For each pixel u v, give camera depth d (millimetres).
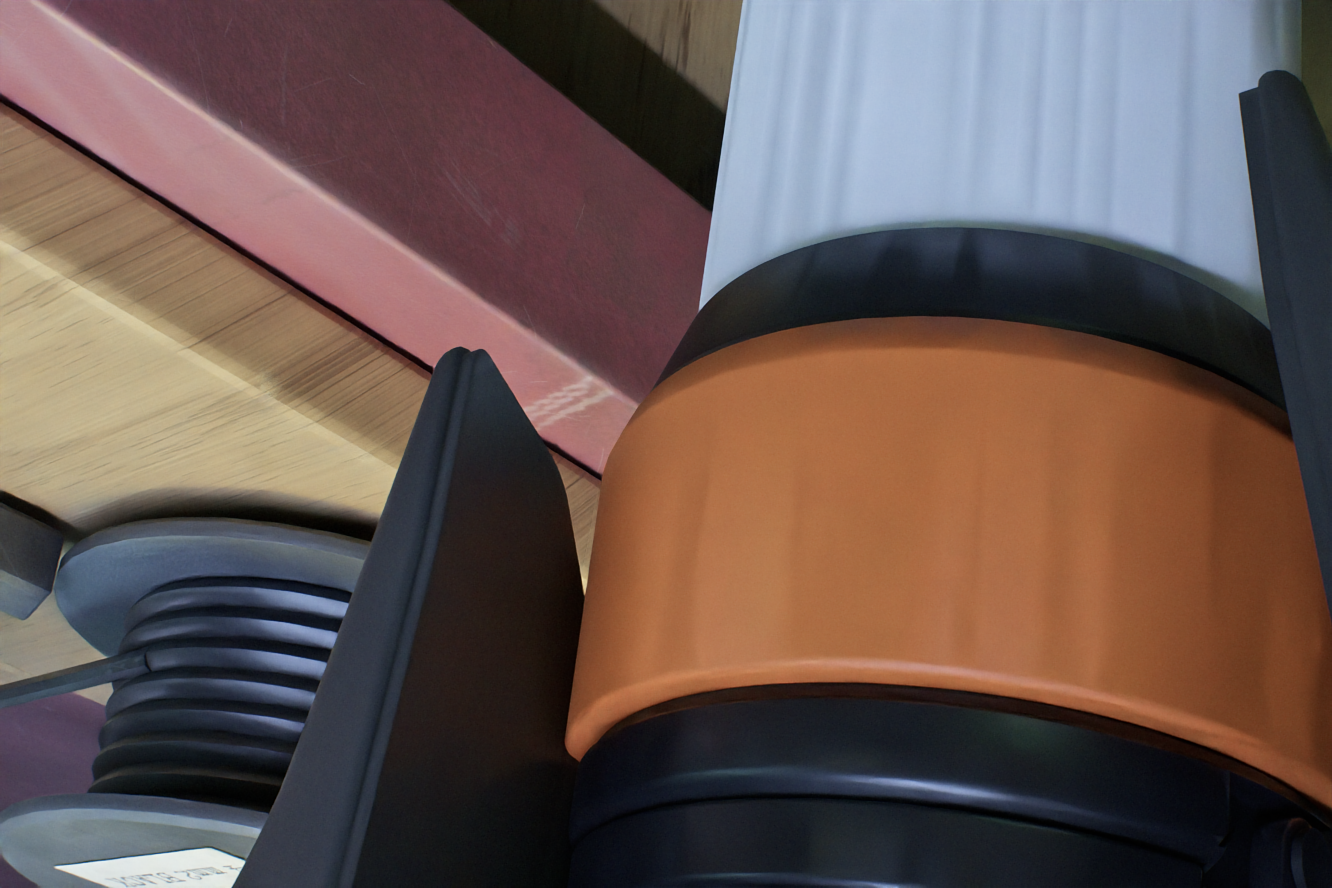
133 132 247
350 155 257
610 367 287
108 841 295
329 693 106
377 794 101
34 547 313
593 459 308
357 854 99
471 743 110
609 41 313
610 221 292
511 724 115
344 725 104
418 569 110
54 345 263
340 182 255
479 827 110
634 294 294
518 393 292
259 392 266
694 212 307
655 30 322
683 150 322
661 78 321
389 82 264
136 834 287
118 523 317
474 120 274
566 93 304
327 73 256
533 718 117
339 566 295
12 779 558
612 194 293
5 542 309
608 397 289
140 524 299
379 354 281
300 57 253
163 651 306
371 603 109
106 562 310
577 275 285
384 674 106
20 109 246
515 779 114
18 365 270
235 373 263
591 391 288
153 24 237
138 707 305
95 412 280
